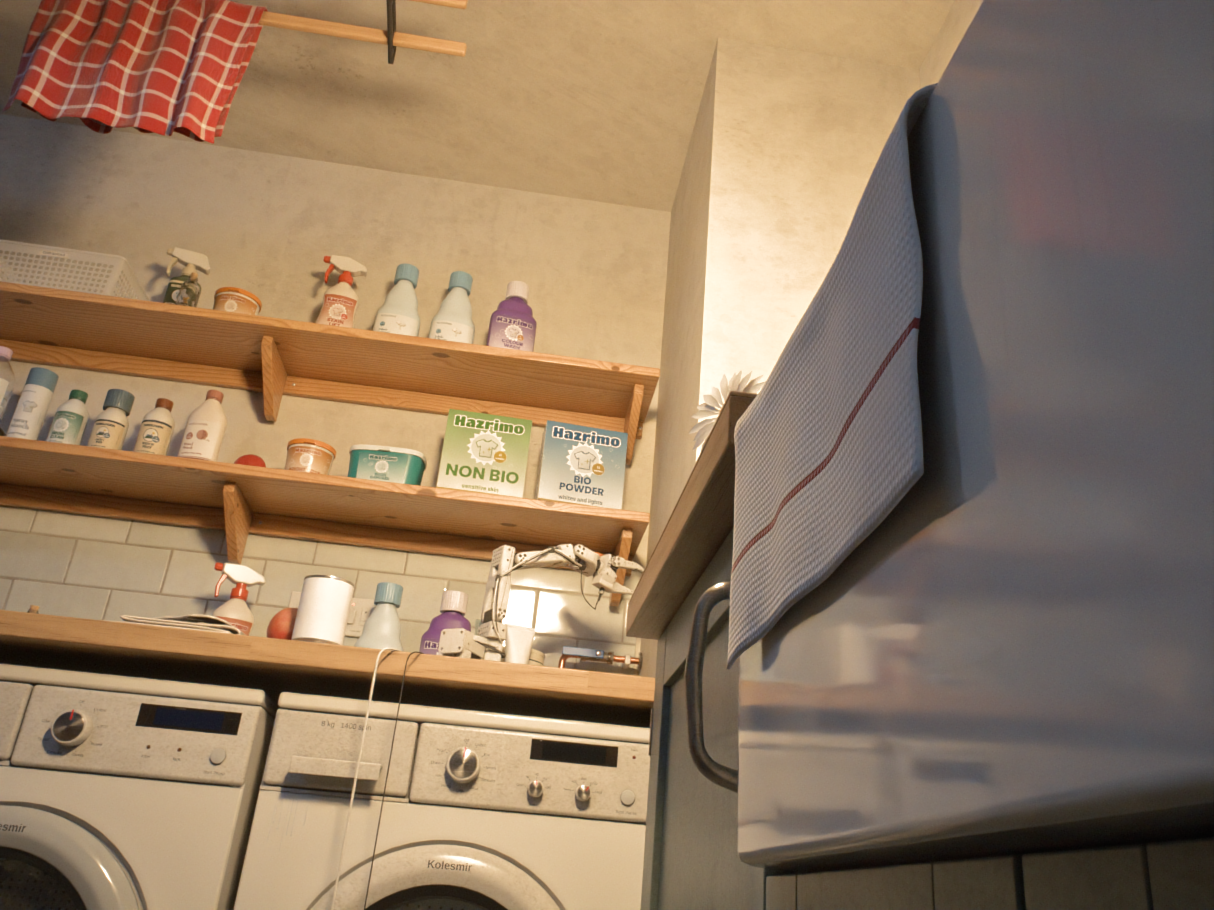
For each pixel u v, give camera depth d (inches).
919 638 12.80
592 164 103.76
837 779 15.32
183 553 88.18
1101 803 8.70
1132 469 8.66
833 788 15.46
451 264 103.55
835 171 83.25
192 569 87.71
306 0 87.60
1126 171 9.25
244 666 62.32
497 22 88.09
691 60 90.23
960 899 13.11
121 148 104.19
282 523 89.54
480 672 61.97
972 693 11.18
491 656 71.61
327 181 105.74
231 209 102.89
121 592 86.17
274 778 59.69
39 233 99.04
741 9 84.81
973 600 11.40
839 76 87.62
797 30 86.33
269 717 63.93
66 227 99.68
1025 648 10.13
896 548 13.92
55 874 55.45
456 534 90.84
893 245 14.35
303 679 64.76
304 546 89.74
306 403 95.32
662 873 37.68
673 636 40.04
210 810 58.78
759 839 19.42
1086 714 8.95
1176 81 8.63
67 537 87.53
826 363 18.03
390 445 94.66
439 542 90.62
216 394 88.23
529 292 103.36
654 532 89.72
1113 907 9.90
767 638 20.46
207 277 99.41
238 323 87.29
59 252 88.89
